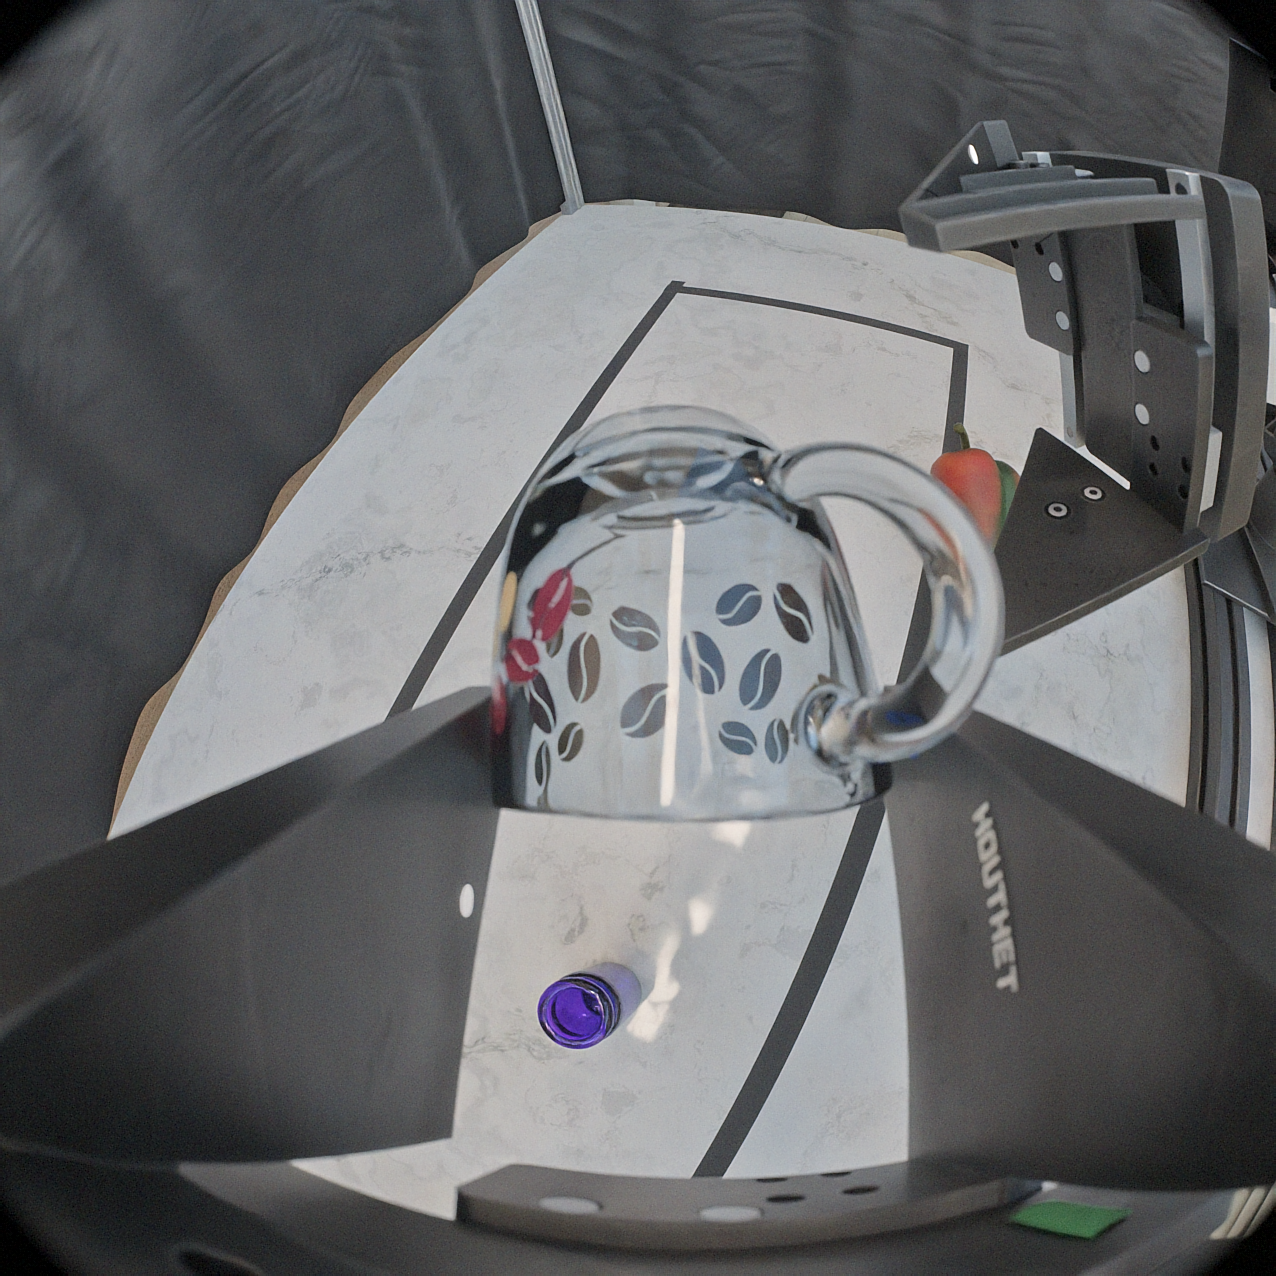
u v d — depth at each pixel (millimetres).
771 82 478
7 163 108
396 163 447
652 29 449
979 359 479
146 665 415
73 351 259
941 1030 54
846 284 554
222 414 429
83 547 318
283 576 472
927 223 62
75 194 187
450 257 585
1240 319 64
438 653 411
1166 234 73
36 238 176
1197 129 224
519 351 561
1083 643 342
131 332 299
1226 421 84
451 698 89
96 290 250
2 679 272
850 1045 263
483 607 422
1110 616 347
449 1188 242
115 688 399
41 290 206
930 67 375
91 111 150
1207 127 210
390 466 510
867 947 287
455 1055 66
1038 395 451
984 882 51
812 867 314
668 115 568
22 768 288
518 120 574
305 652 430
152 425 353
